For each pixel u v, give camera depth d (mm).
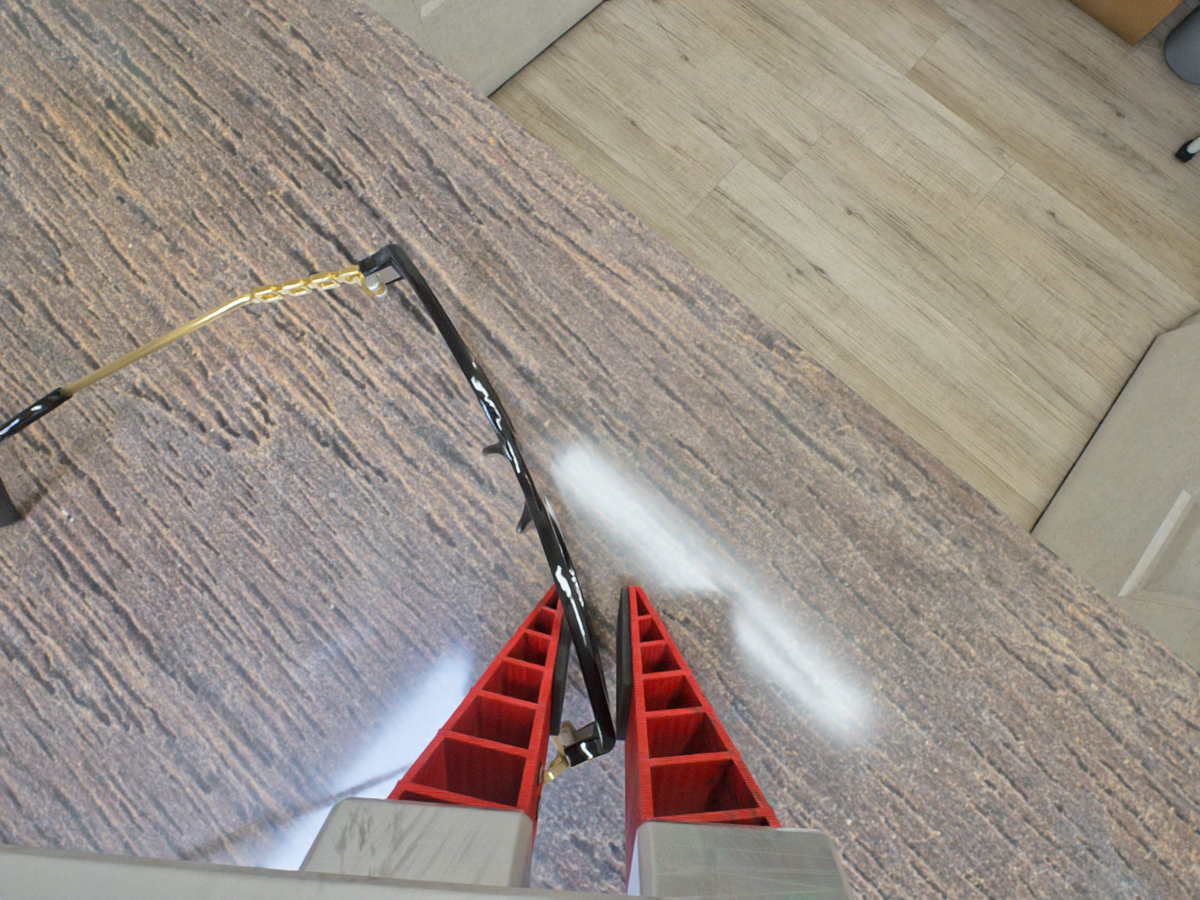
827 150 1093
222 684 135
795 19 1131
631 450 141
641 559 137
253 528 140
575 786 131
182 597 138
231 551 139
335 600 137
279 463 142
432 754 72
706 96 1112
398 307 147
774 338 144
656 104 1111
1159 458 833
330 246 150
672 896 54
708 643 135
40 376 146
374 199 151
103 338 147
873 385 1031
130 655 137
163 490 142
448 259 148
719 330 145
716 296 146
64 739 134
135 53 158
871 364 1036
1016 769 130
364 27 158
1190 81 1095
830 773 130
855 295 1053
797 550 137
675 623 135
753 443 141
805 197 1081
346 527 140
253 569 139
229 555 139
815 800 130
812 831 63
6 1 162
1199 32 1033
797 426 141
